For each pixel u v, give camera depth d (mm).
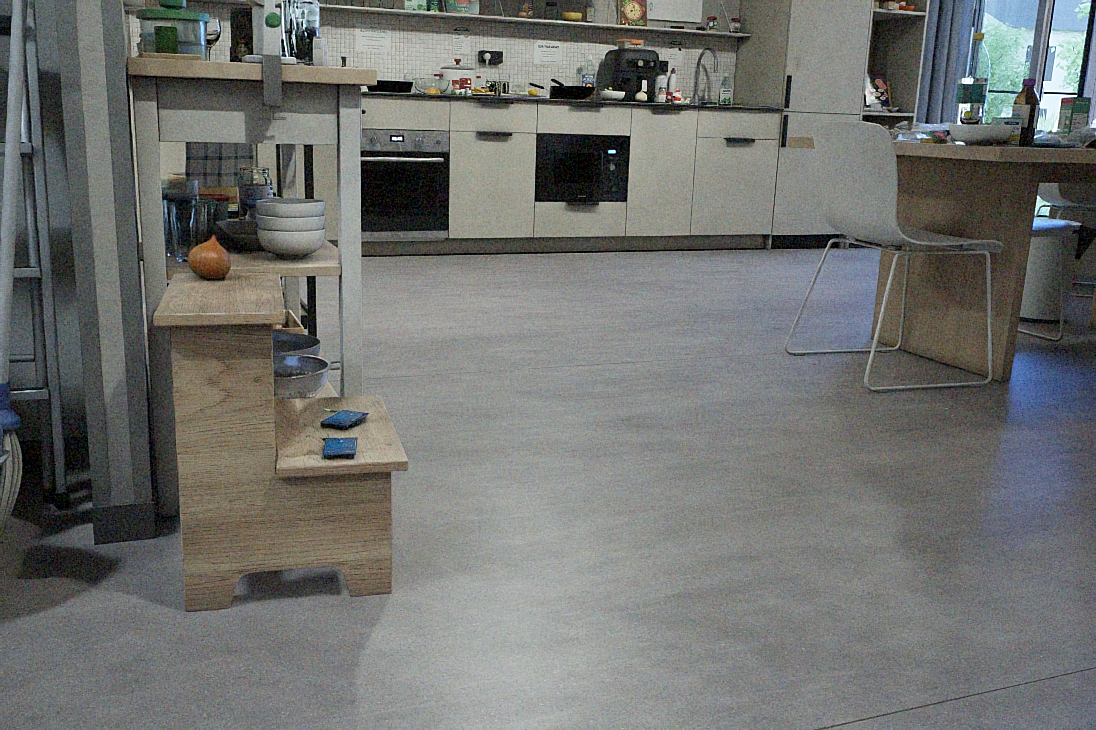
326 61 2078
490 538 1977
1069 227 3864
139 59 1774
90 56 1701
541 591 1763
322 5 5655
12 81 1727
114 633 1577
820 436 2695
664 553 1935
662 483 2307
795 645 1609
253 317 1540
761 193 6475
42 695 1407
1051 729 1406
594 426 2716
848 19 6410
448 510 2109
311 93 1940
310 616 1650
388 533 1709
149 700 1403
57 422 2024
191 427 1581
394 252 5767
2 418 1830
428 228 5739
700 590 1787
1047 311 4383
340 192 1995
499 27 6216
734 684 1492
